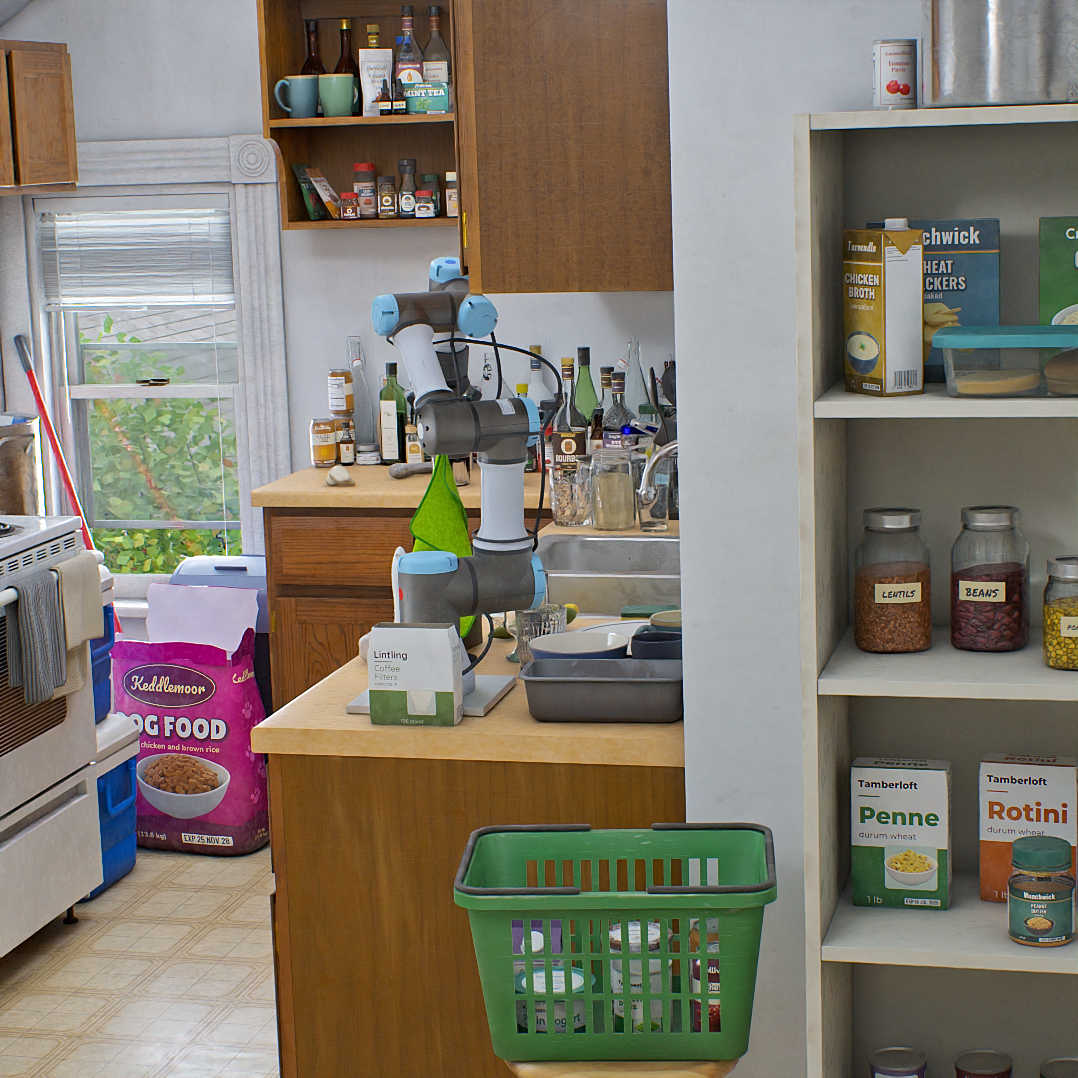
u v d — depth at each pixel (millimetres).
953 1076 3255
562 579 4575
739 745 3265
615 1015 3018
